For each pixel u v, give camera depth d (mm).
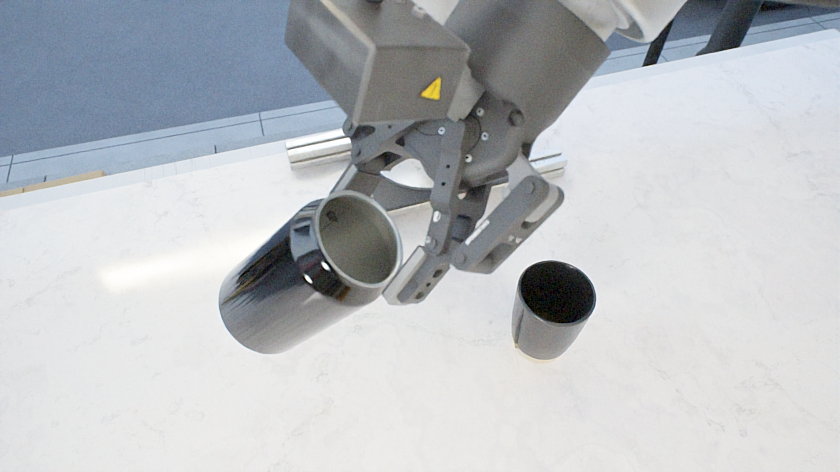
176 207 729
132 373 584
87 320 622
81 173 2012
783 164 799
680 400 574
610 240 706
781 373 595
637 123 851
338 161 788
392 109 209
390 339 613
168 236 699
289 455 534
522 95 249
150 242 692
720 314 640
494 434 549
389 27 202
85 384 575
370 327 622
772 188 768
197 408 561
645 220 728
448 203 269
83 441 539
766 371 596
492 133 265
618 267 680
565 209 738
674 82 918
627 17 247
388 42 191
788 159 806
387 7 218
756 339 620
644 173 783
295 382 580
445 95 220
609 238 708
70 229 703
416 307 640
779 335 624
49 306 633
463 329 623
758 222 729
